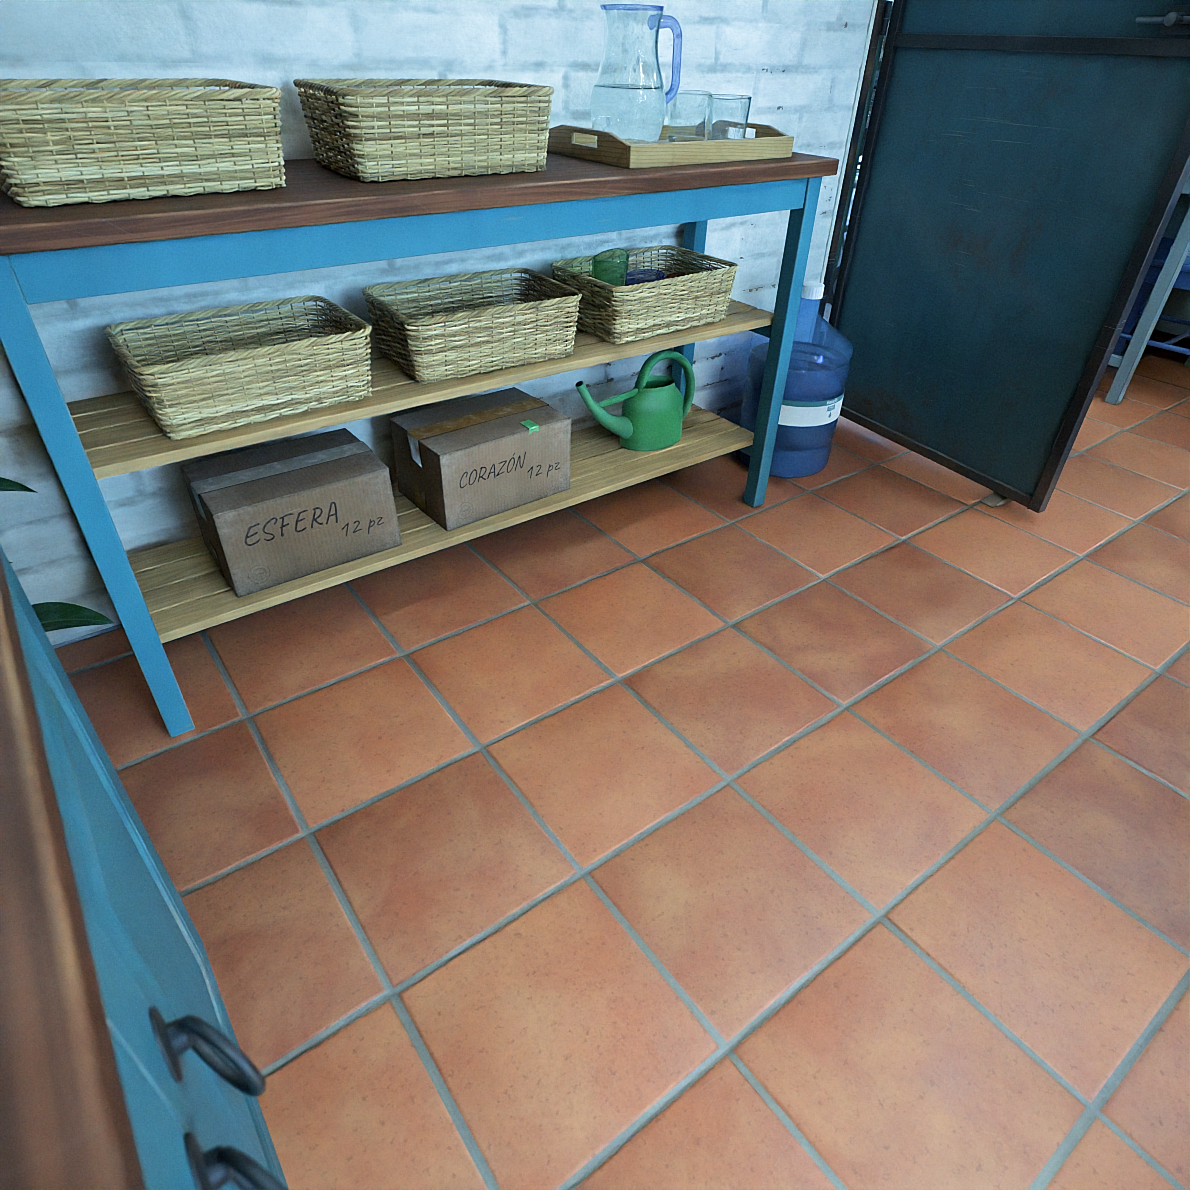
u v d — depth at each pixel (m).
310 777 1.252
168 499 1.487
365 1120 0.861
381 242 1.121
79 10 1.086
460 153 1.192
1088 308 1.752
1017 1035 0.957
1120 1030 0.964
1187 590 1.762
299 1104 0.872
